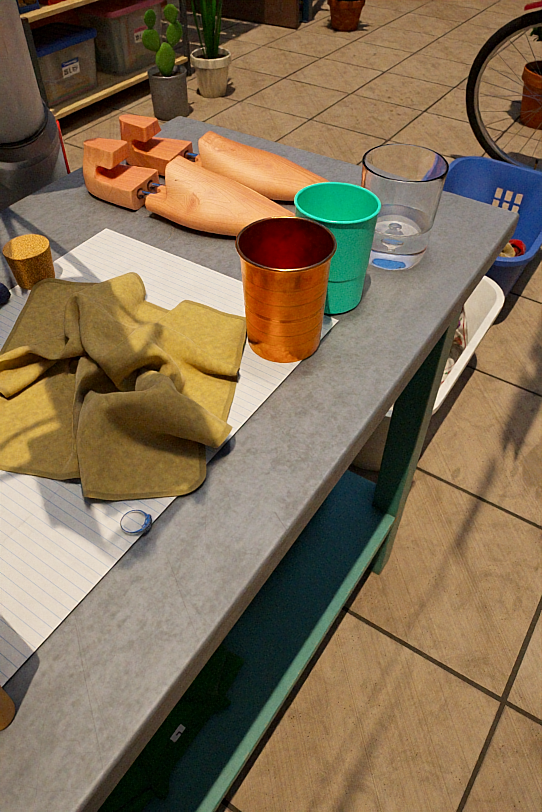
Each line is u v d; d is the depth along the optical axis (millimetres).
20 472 446
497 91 3136
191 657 359
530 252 1604
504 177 1977
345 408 495
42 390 497
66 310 525
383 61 3438
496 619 1200
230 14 4007
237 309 579
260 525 421
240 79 3222
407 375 536
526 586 1248
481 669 1133
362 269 550
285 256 528
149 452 455
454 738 1050
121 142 698
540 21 1992
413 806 979
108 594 385
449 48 3617
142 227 684
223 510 429
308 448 467
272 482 445
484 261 641
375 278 617
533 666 1135
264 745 1044
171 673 352
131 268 625
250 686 900
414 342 551
